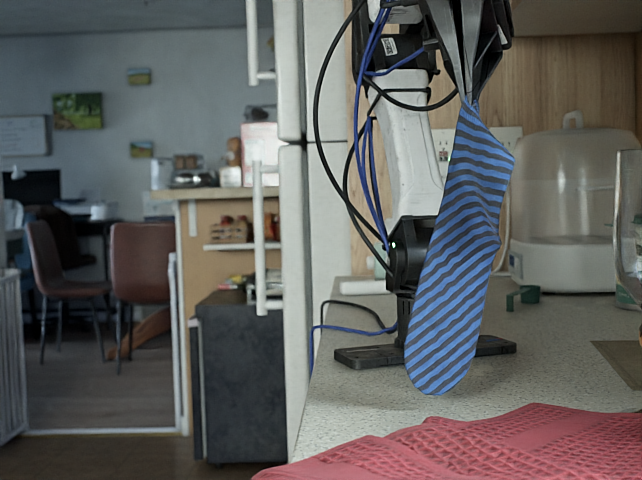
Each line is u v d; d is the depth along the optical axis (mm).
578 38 1801
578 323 1166
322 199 1863
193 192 3508
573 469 519
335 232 1866
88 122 7223
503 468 542
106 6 6225
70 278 7340
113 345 6219
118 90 7226
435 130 1818
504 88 1812
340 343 1074
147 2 5554
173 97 7215
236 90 7194
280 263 3852
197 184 3550
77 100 7213
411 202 948
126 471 3434
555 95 1810
